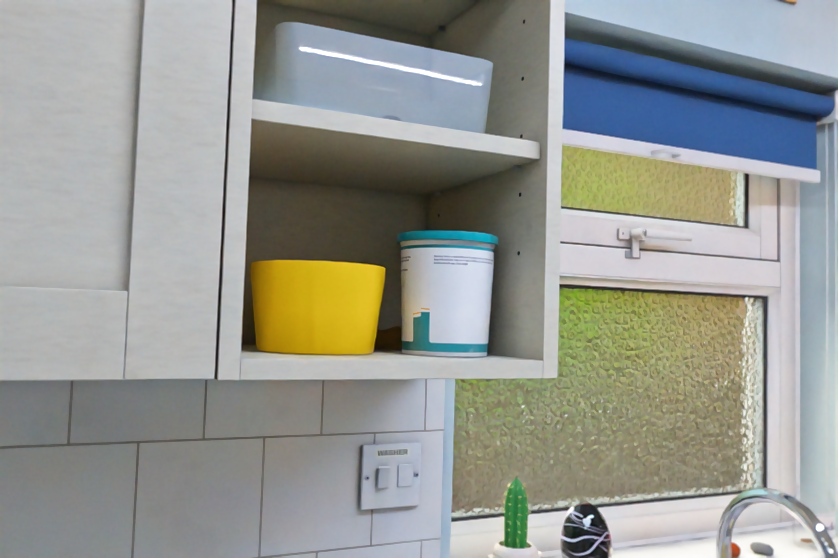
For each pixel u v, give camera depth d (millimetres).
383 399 1005
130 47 600
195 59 613
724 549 1155
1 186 557
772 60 1363
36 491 827
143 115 594
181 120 606
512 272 806
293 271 707
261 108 647
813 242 1552
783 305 1561
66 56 580
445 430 1052
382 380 1005
